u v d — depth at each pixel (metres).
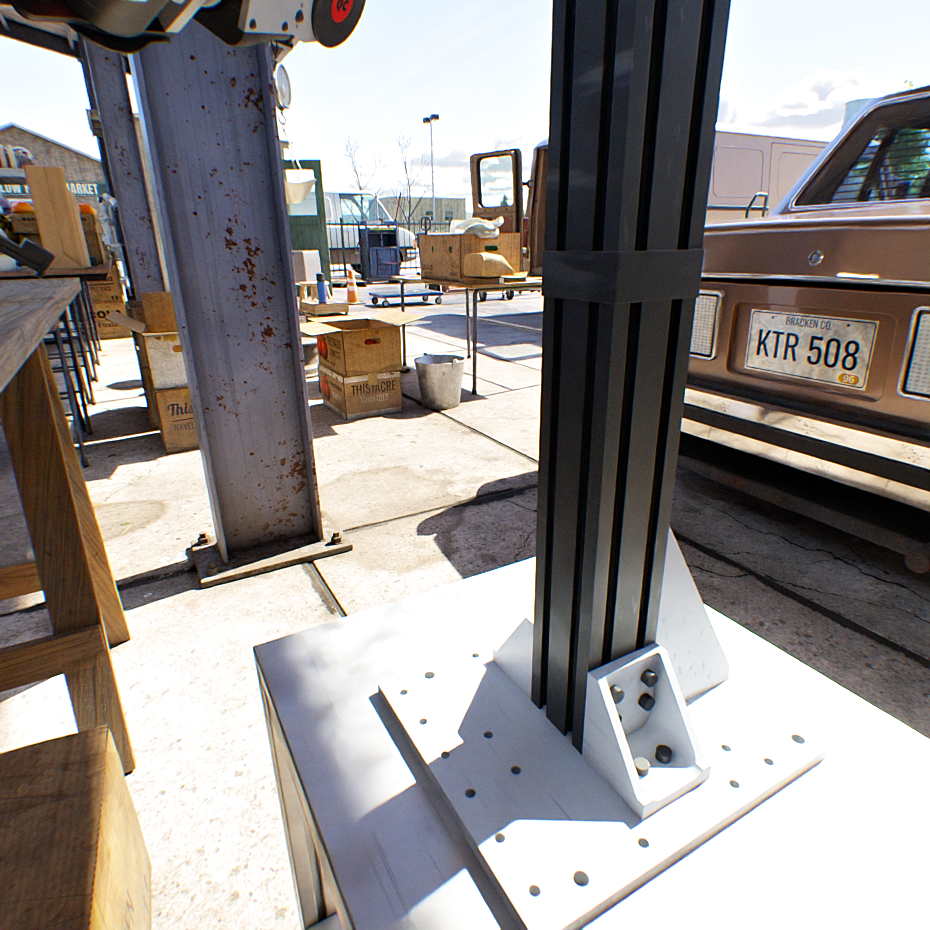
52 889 0.545
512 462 2.320
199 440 1.526
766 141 5.943
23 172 4.891
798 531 1.743
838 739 0.427
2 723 1.084
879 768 0.403
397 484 2.127
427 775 0.404
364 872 0.342
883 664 1.197
